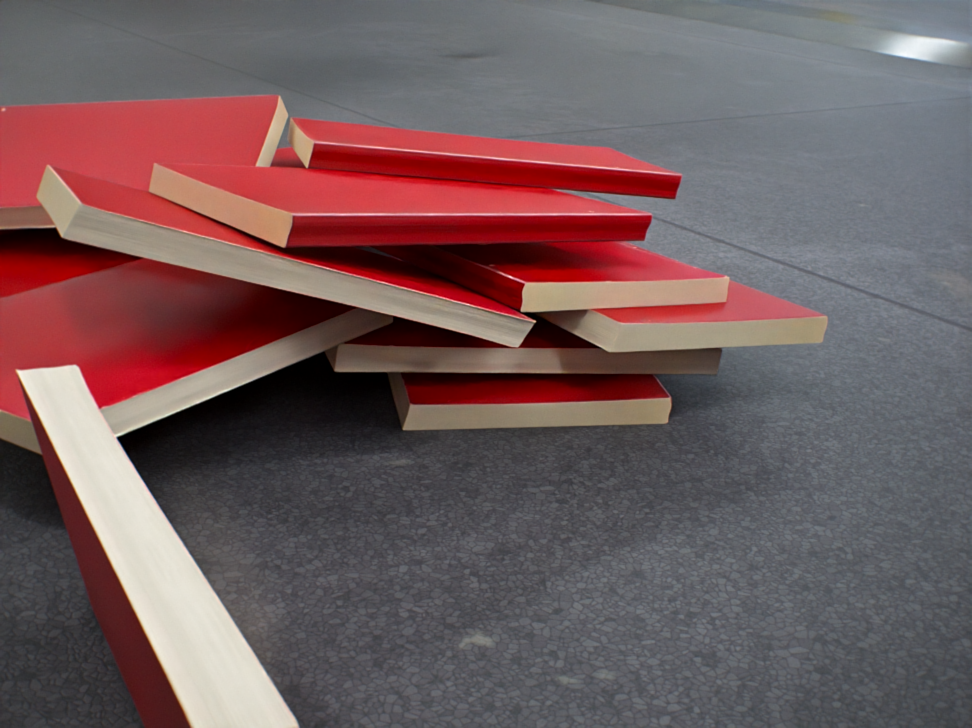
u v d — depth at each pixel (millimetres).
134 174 596
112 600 283
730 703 369
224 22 1750
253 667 223
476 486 488
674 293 552
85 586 389
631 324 511
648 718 360
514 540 451
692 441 537
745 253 809
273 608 403
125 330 486
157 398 440
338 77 1367
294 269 444
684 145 1121
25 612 393
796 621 411
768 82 1491
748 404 578
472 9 2065
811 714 366
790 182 1006
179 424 527
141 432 518
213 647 228
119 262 603
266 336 488
